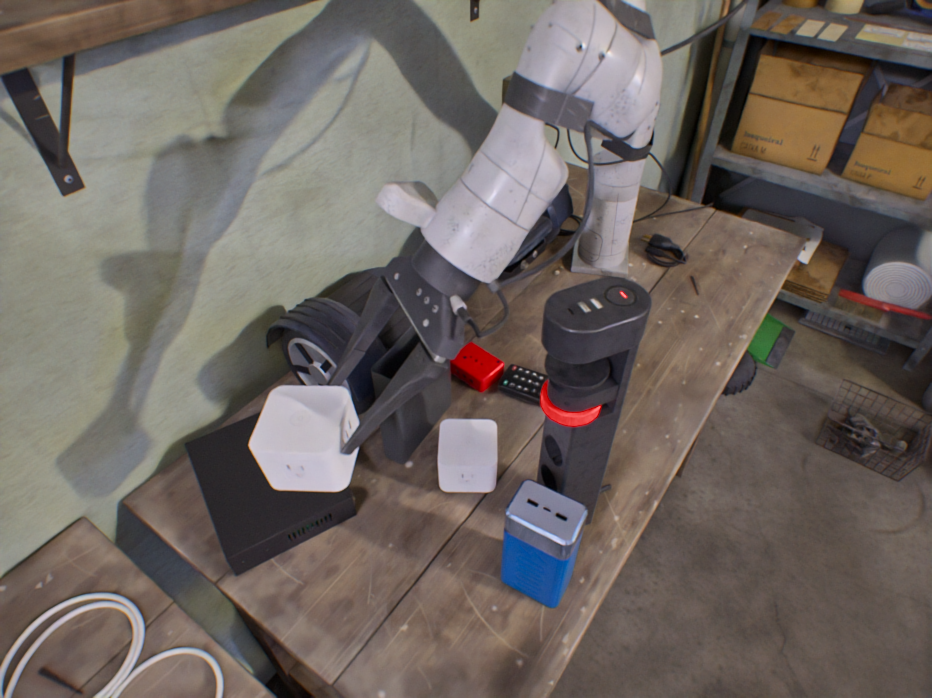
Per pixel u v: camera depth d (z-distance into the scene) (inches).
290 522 29.53
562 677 55.45
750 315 43.32
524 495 25.63
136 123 25.26
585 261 46.70
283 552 30.26
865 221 90.79
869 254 93.12
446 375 34.65
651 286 45.63
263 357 37.21
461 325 19.40
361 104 35.23
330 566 29.77
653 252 47.52
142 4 16.42
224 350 34.39
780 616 59.49
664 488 33.07
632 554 64.03
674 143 90.13
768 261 47.97
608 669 55.95
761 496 69.13
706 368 39.55
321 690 47.40
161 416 32.65
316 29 30.59
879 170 75.52
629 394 37.90
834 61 78.87
